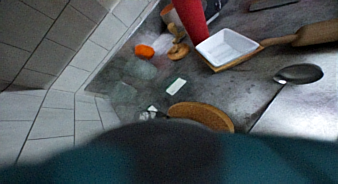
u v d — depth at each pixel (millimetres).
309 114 140
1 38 255
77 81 417
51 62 336
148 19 396
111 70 444
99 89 470
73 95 430
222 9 315
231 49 218
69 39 325
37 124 245
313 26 144
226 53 222
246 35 238
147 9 392
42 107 296
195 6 184
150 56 392
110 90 507
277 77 168
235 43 208
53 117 285
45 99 330
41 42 296
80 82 426
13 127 214
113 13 344
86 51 369
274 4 224
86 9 304
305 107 145
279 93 160
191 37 257
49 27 287
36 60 314
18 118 236
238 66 219
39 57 313
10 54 279
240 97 193
